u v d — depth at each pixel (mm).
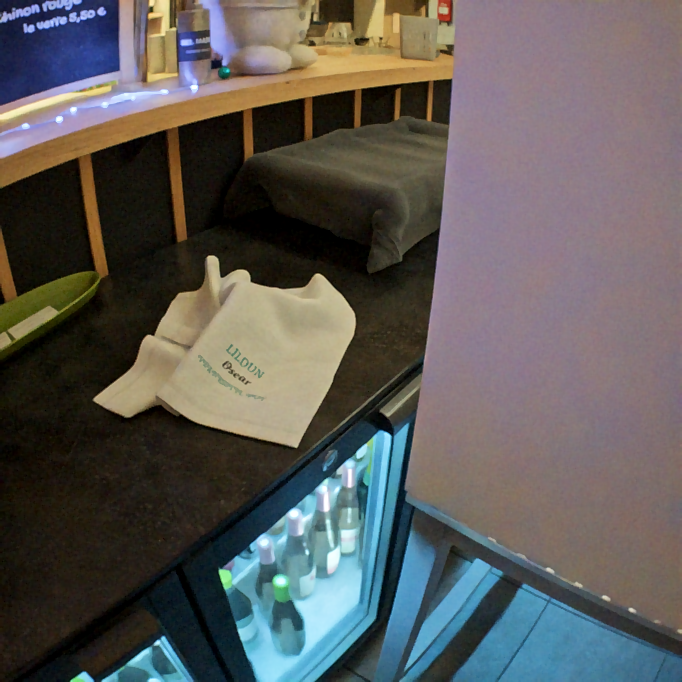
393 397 668
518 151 330
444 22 5500
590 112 283
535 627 1207
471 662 1139
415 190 881
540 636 1181
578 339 359
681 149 251
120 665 382
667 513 353
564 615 1226
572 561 444
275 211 1015
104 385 630
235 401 609
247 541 522
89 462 524
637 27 231
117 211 868
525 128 319
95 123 663
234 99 837
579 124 292
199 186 994
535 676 1077
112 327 736
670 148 256
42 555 418
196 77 891
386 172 985
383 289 831
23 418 571
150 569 424
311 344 702
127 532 456
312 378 644
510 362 409
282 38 978
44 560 414
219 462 538
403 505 878
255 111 1023
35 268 775
